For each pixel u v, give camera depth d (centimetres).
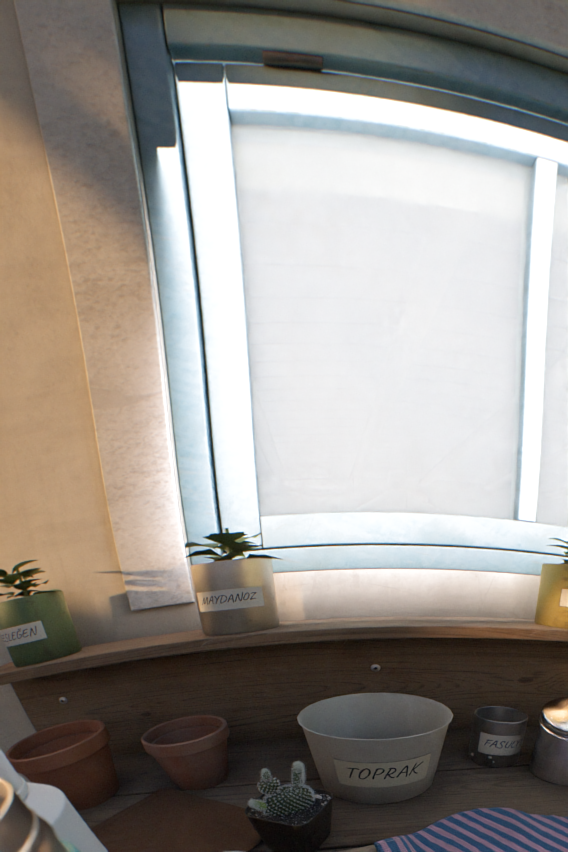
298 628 39.6
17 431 21.6
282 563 43.3
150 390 21.9
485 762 50.6
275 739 59.3
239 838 37.6
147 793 46.6
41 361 16.3
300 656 50.1
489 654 53.3
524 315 19.6
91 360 17.5
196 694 51.6
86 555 36.2
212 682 50.7
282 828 32.5
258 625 39.0
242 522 38.8
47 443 23.8
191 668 48.6
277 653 49.2
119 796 45.5
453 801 44.0
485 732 47.6
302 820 32.9
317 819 33.6
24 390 18.2
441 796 44.9
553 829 38.8
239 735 57.7
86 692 47.8
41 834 5.2
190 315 16.4
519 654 53.7
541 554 45.8
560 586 40.1
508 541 44.7
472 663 54.1
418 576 46.3
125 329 15.7
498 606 50.6
